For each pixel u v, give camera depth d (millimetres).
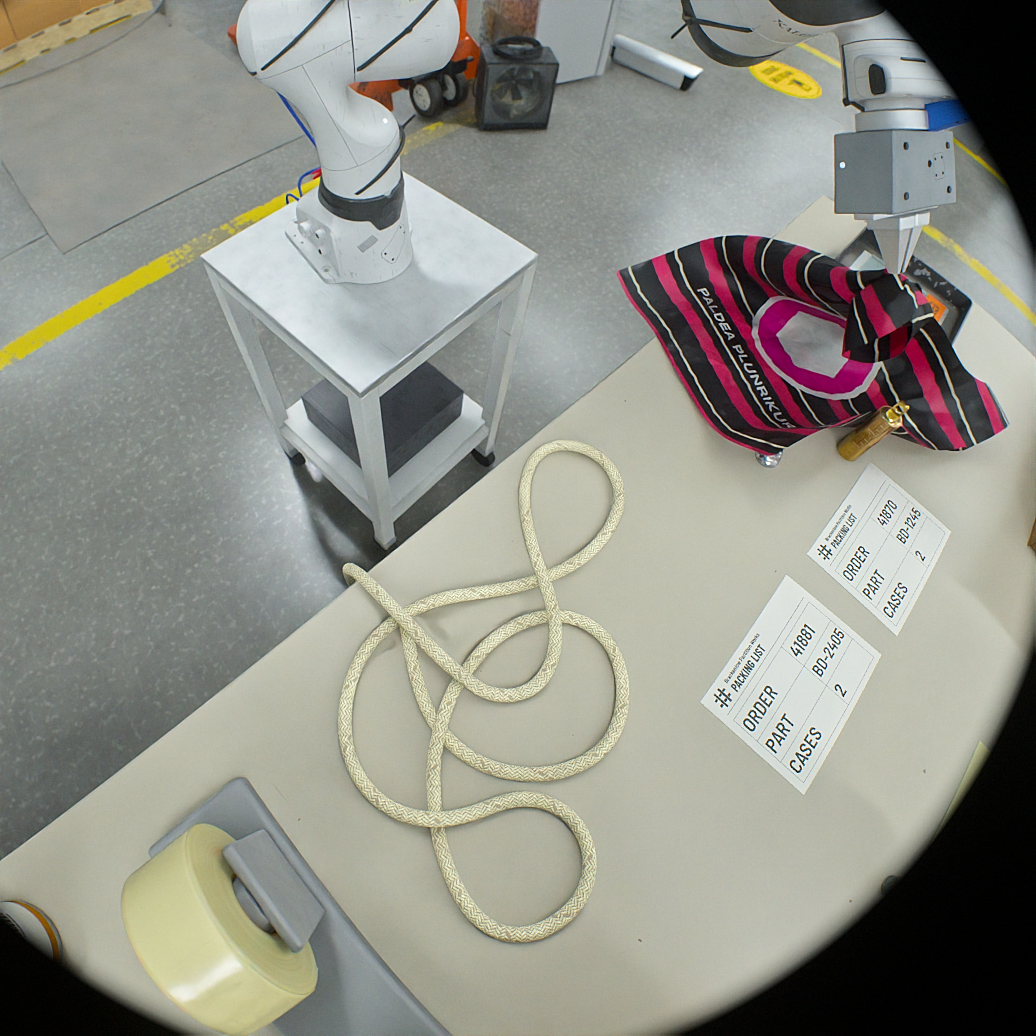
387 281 852
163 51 2597
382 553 1373
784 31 354
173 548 1368
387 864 367
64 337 1706
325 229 797
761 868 362
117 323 1735
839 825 374
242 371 1645
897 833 365
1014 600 460
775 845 370
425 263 873
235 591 1318
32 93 2415
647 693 428
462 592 454
